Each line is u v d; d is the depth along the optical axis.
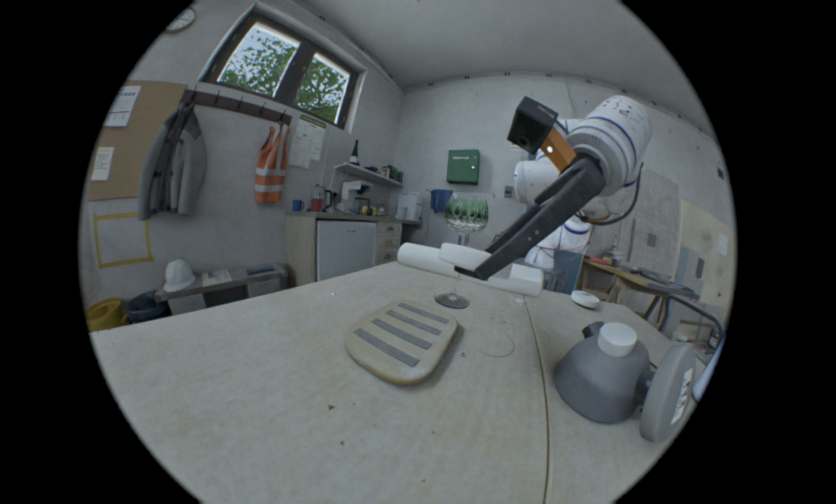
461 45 1.012
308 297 0.246
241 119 0.637
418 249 0.508
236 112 0.578
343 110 1.486
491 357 0.154
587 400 0.054
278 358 0.114
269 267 1.025
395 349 0.150
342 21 0.674
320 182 1.430
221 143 0.586
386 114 1.919
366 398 0.100
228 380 0.065
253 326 0.142
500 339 0.187
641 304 0.717
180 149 0.306
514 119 0.137
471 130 1.700
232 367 0.079
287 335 0.149
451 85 1.693
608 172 0.091
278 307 0.196
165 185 0.285
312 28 0.591
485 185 1.730
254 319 0.154
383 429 0.074
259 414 0.055
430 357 0.143
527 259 0.888
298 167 1.195
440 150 1.948
